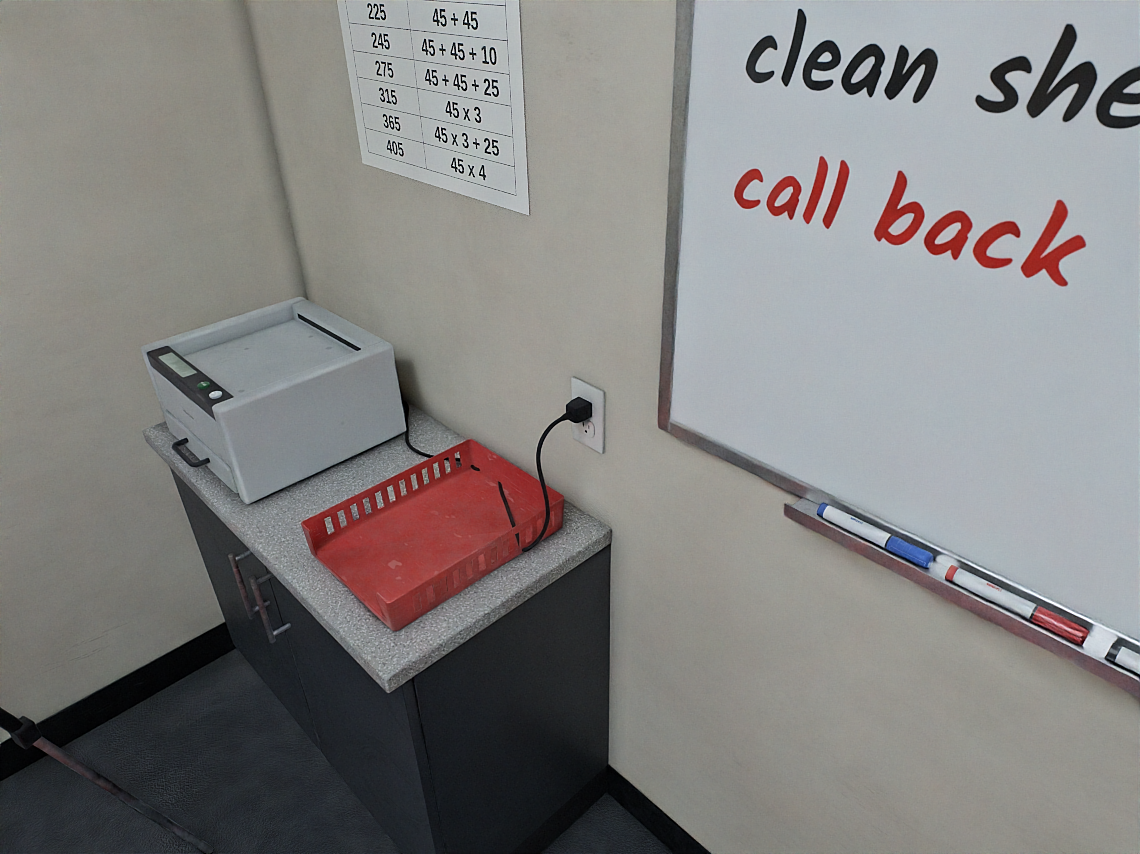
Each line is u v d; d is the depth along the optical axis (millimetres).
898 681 1007
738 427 1020
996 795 965
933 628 935
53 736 1841
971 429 792
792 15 759
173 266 1633
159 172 1548
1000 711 913
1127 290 648
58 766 1823
